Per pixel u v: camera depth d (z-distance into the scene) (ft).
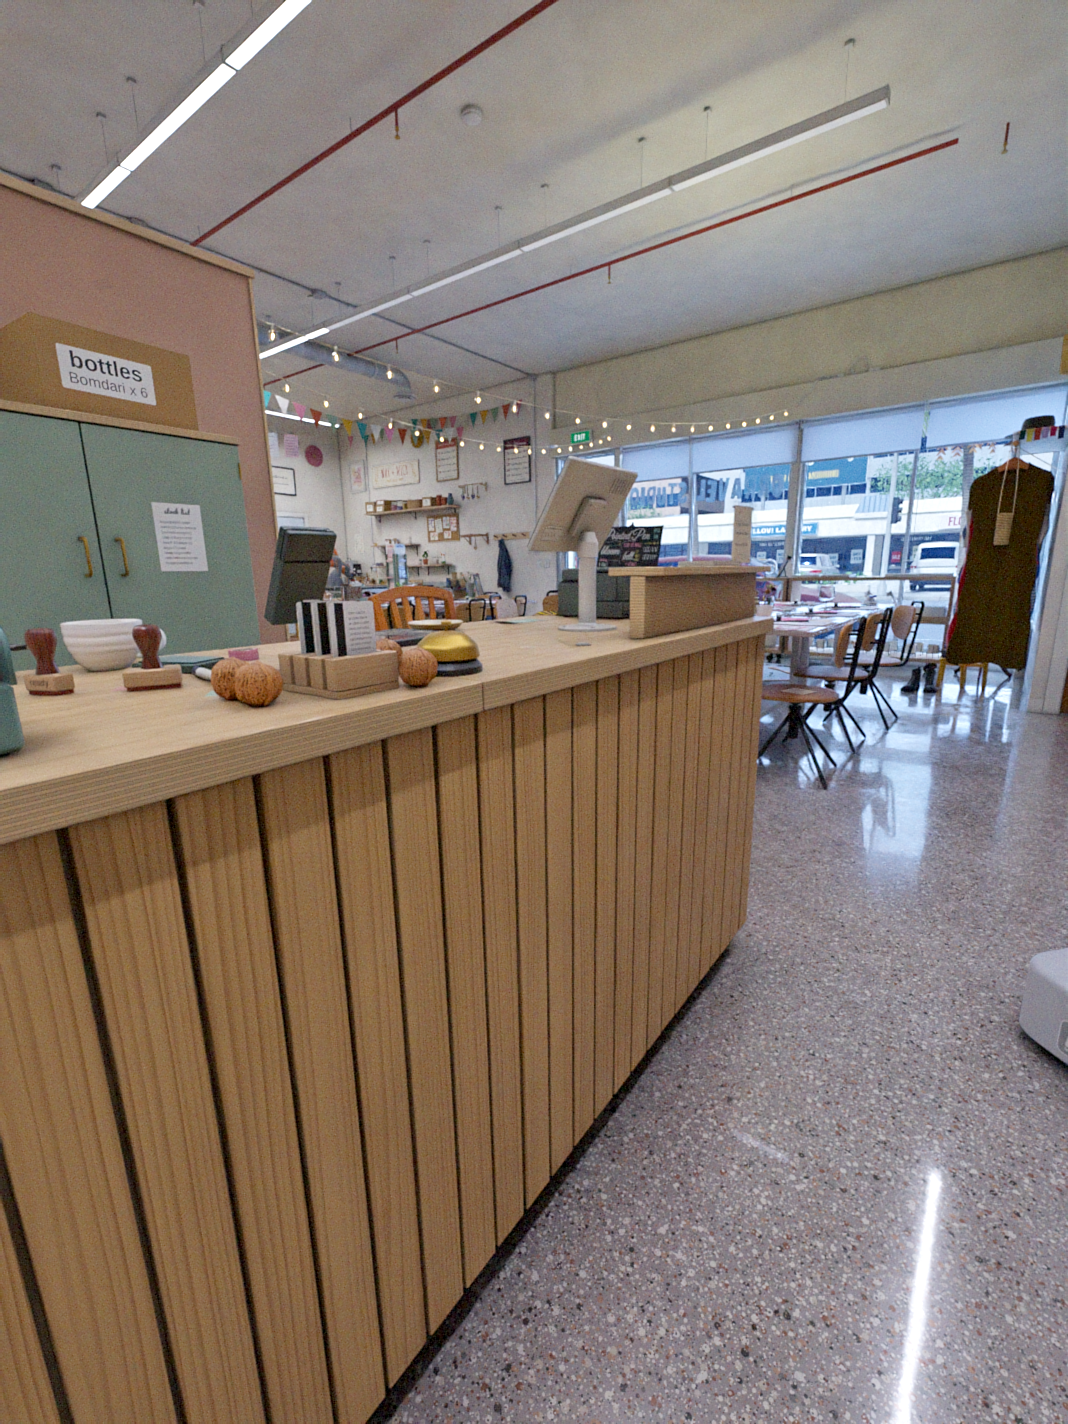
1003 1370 2.698
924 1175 3.565
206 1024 1.701
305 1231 2.036
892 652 21.613
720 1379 2.684
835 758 11.327
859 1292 2.996
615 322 22.470
